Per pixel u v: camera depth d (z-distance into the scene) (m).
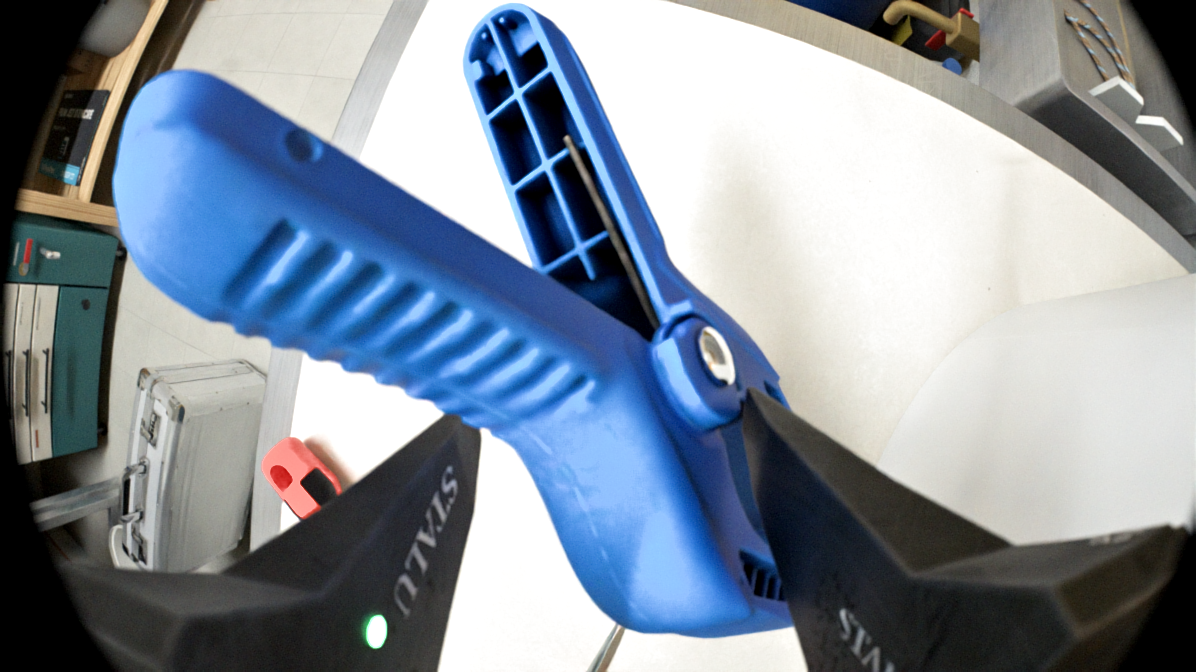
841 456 0.075
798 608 0.078
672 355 0.093
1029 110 0.275
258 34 1.186
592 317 0.085
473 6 0.257
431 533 0.077
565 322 0.079
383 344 0.064
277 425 0.265
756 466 0.095
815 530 0.072
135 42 0.973
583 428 0.082
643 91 0.255
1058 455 0.120
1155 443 0.081
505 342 0.070
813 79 0.251
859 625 0.059
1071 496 0.105
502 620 0.261
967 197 0.249
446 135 0.259
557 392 0.077
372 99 0.261
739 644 0.257
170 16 1.203
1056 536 0.104
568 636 0.260
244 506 1.151
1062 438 0.123
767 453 0.089
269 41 1.184
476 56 0.130
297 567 0.052
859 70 0.250
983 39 0.332
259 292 0.050
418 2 0.260
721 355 0.099
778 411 0.091
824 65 0.251
